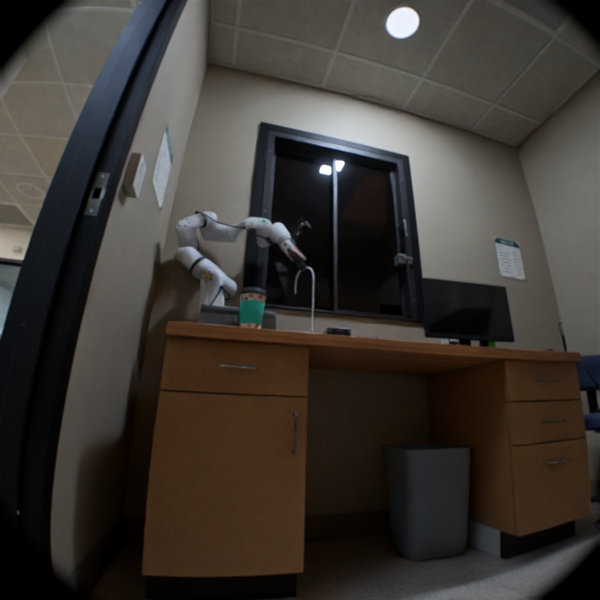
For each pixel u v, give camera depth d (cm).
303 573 100.1
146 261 126.1
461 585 87.8
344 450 146.4
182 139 163.2
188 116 168.9
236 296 156.5
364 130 215.8
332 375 156.3
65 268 68.1
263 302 104.2
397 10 166.2
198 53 163.9
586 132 195.9
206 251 159.9
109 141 80.6
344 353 112.8
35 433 56.7
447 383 151.2
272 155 187.6
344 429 149.5
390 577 96.8
